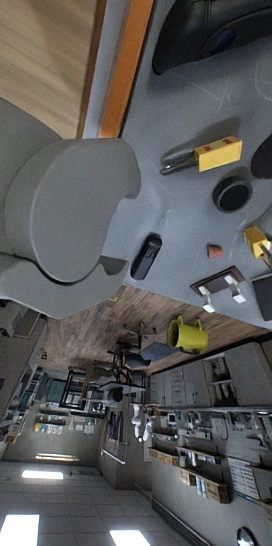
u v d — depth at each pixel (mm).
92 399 3842
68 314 68
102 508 3668
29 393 5448
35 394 6069
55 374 6720
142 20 545
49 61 194
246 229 302
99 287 88
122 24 511
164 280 431
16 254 51
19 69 201
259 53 163
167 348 3214
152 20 156
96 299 89
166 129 212
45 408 7153
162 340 2964
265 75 173
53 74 201
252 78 175
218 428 3049
